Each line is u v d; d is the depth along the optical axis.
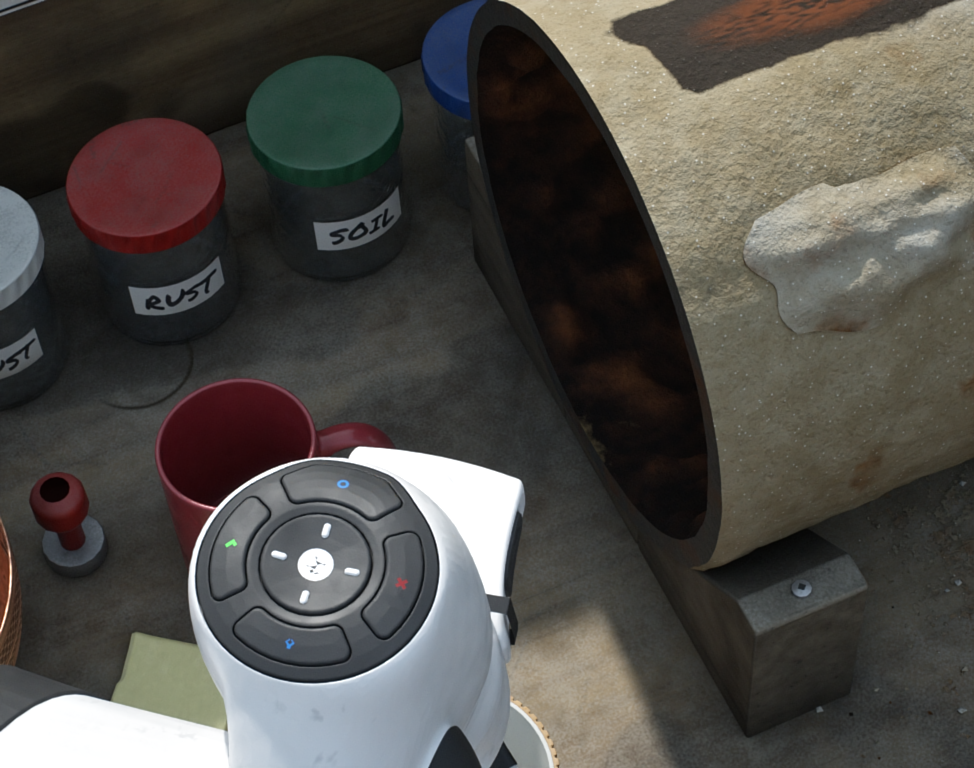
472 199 1.283
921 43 1.000
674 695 1.165
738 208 0.970
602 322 1.235
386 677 0.639
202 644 0.653
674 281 0.967
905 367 1.009
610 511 1.231
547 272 1.231
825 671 1.127
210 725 1.153
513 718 1.047
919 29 1.003
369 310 1.318
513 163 1.208
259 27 1.352
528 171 1.214
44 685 0.702
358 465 0.676
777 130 0.979
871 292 0.977
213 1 1.321
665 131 0.975
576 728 1.157
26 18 1.271
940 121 0.992
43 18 1.276
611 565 1.211
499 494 0.814
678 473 1.178
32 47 1.289
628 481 1.183
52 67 1.307
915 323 1.001
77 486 1.187
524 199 1.218
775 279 0.974
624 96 0.982
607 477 1.202
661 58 0.994
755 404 0.991
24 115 1.326
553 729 1.157
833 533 1.216
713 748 1.146
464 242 1.344
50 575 1.224
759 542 1.079
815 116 0.982
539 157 1.210
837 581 1.078
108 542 1.234
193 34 1.334
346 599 0.643
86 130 1.356
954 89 0.994
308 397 1.284
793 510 1.045
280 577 0.647
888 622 1.183
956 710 1.151
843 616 1.089
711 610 1.122
